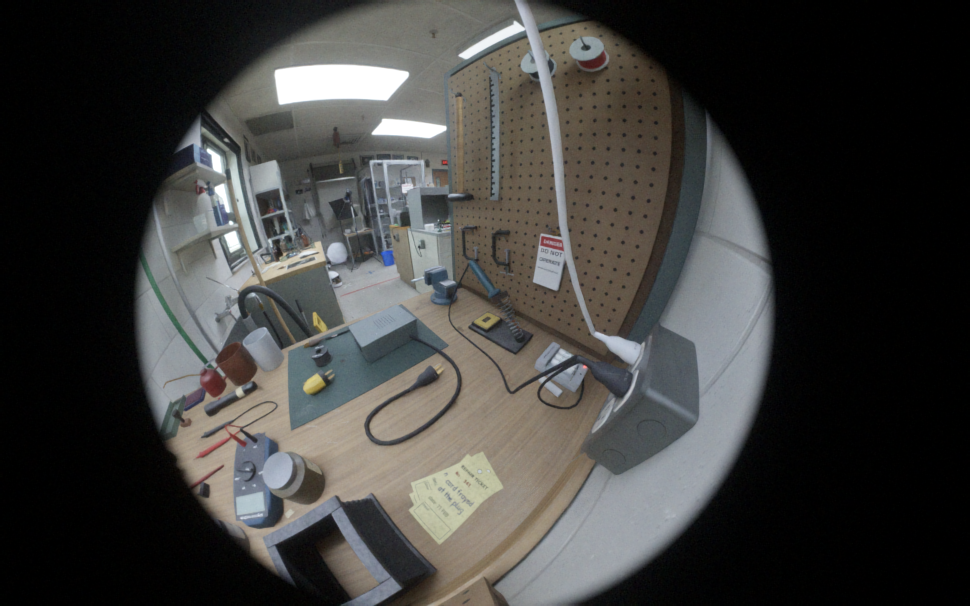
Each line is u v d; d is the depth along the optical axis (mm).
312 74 719
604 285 306
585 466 166
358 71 888
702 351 82
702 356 80
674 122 109
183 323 360
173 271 297
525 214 385
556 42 141
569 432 255
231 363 294
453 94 366
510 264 474
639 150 171
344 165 3323
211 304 589
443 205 2364
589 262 316
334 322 1469
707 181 117
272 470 145
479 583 65
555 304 410
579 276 342
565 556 63
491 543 141
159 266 238
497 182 380
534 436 259
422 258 2227
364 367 395
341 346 455
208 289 581
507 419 289
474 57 263
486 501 187
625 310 287
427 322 537
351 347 451
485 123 351
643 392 81
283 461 160
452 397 325
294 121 1423
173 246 319
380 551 100
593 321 347
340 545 124
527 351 421
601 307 324
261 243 1634
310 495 161
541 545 103
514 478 210
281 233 2059
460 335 482
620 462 100
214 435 196
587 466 165
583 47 111
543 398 316
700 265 133
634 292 264
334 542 126
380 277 3273
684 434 59
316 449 237
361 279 3253
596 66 128
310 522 96
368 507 159
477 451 248
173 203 279
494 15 427
